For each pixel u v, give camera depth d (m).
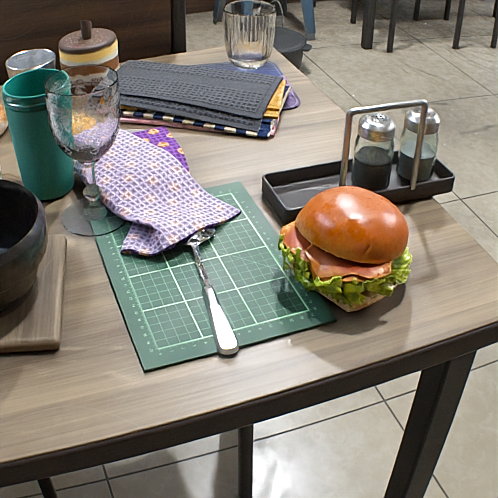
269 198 0.779
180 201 0.762
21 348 0.592
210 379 0.583
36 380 0.574
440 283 0.685
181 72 0.985
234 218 0.757
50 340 0.594
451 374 0.727
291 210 0.739
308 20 3.027
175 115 0.918
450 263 0.710
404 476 0.855
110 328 0.627
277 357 0.605
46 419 0.541
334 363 0.600
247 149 0.877
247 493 1.271
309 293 0.665
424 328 0.635
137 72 0.986
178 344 0.610
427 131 0.772
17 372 0.579
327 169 0.819
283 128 0.922
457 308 0.656
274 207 0.770
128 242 0.707
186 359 0.596
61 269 0.669
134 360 0.597
